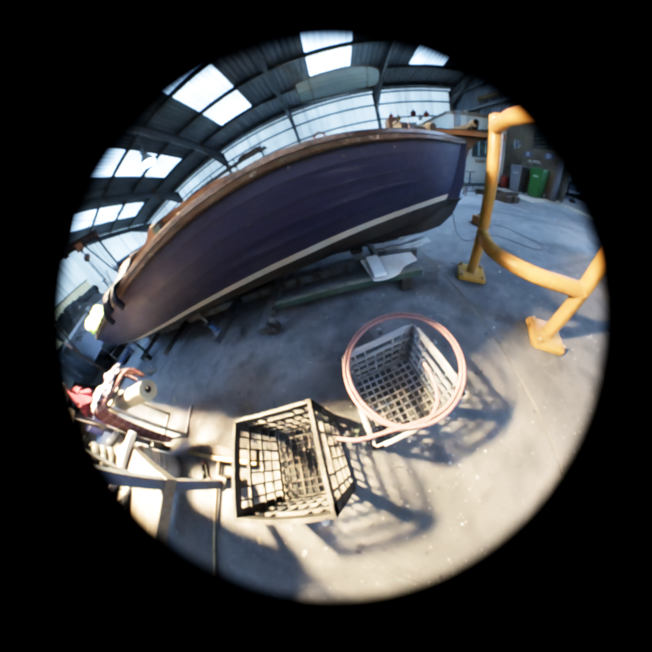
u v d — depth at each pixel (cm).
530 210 160.7
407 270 100.4
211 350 131.7
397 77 258.9
